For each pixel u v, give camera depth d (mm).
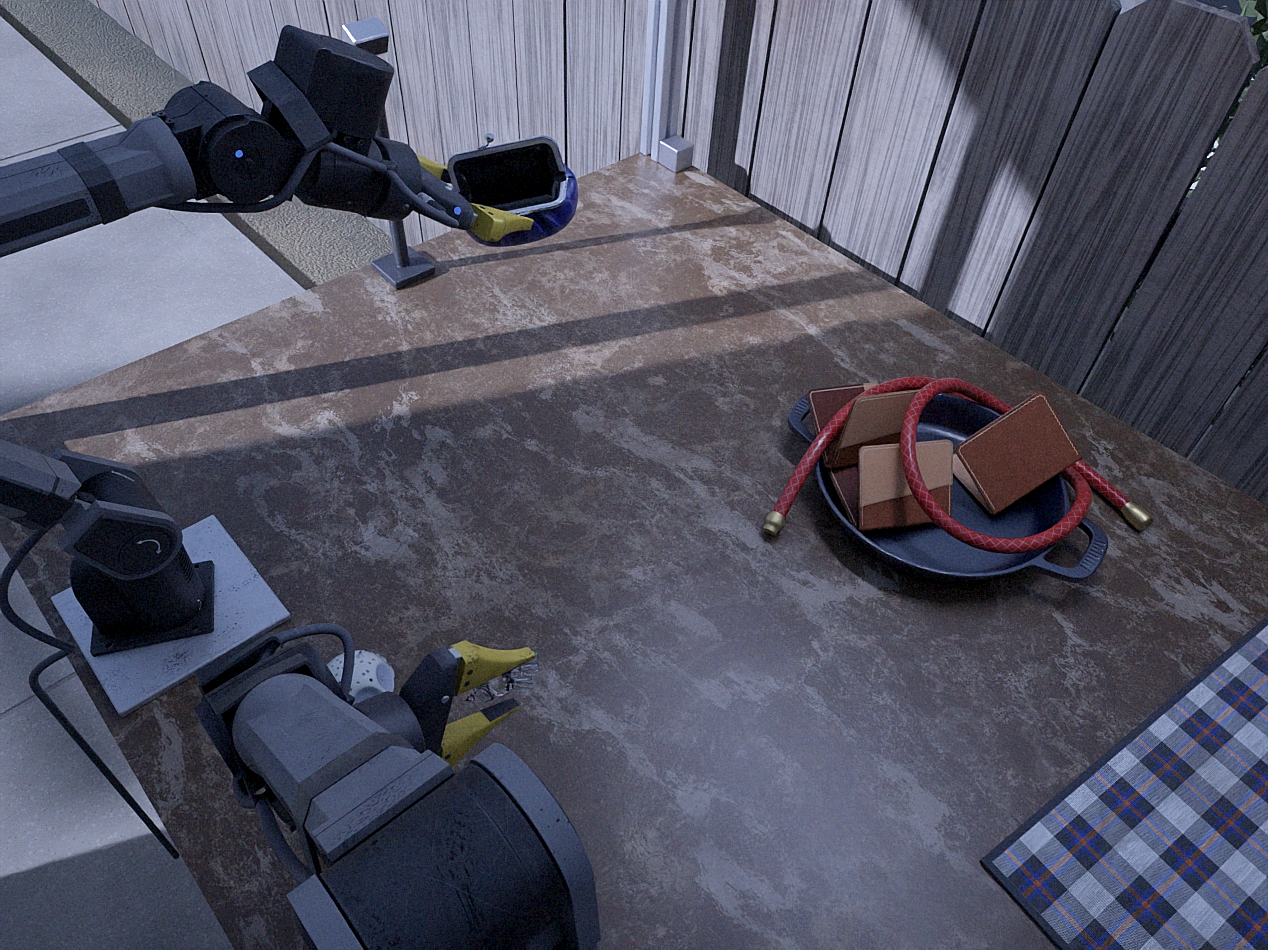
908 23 1170
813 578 931
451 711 816
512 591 903
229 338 1129
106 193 594
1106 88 1038
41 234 582
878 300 1244
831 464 982
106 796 1557
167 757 776
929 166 1246
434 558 925
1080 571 901
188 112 627
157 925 1430
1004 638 895
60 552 909
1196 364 1113
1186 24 954
